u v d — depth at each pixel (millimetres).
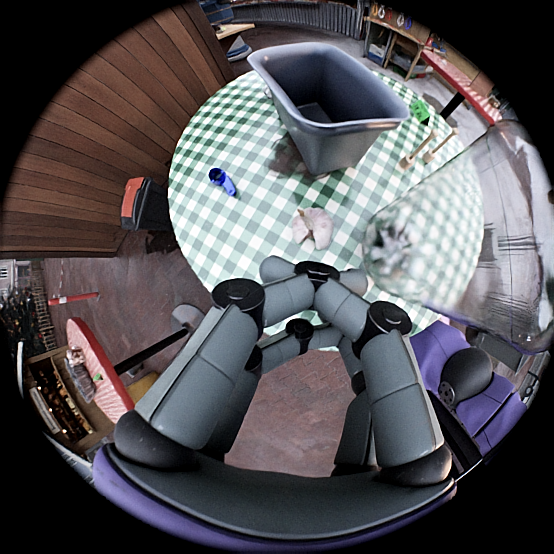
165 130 923
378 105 117
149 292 1503
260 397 1395
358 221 239
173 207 278
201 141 267
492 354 651
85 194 729
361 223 239
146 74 355
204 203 269
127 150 802
